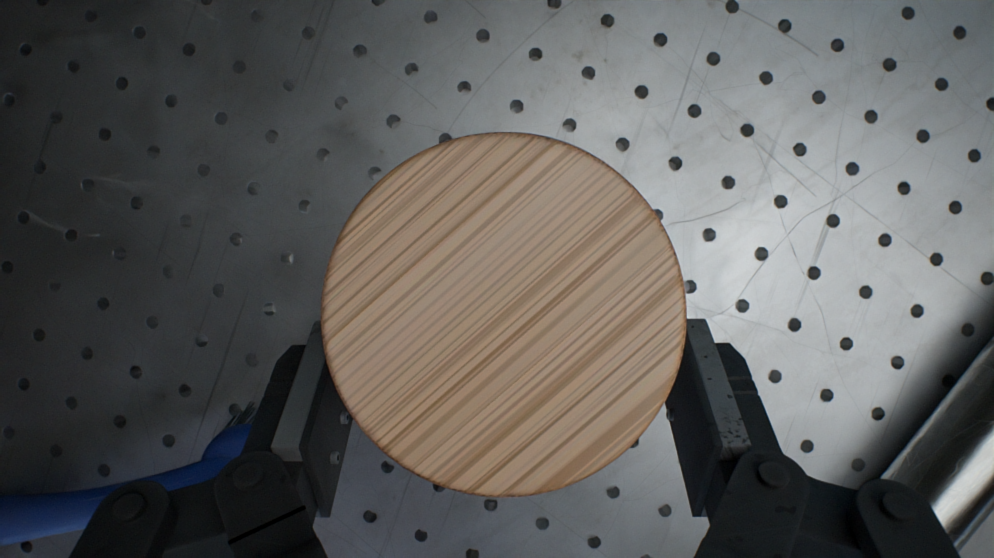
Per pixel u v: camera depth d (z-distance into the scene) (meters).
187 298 0.302
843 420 0.295
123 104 0.300
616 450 0.085
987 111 0.290
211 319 0.302
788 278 0.294
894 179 0.292
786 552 0.097
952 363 0.293
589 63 0.294
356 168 0.298
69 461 0.306
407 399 0.085
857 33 0.290
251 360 0.309
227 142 0.300
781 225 0.294
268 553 0.098
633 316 0.084
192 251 0.301
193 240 0.301
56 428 0.306
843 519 0.107
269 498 0.106
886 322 0.294
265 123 0.299
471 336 0.085
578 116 0.295
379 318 0.085
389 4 0.296
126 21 0.299
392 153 0.298
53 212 0.303
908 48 0.290
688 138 0.294
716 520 0.102
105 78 0.300
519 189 0.084
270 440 0.122
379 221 0.085
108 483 0.306
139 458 0.305
